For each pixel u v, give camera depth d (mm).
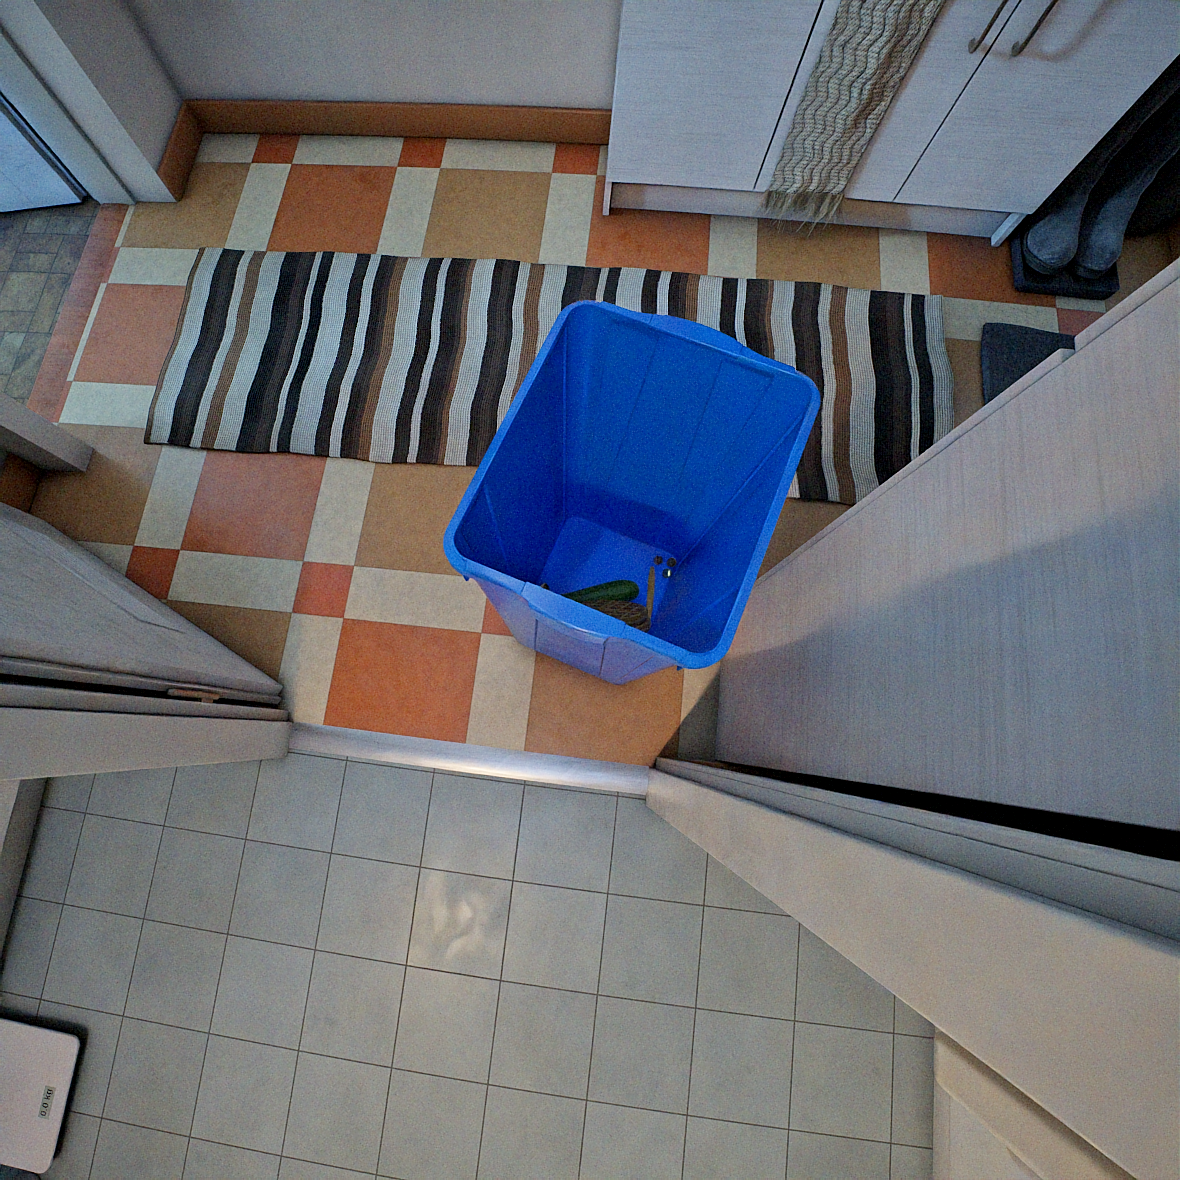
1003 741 280
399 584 872
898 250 958
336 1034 747
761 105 778
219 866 799
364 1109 727
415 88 979
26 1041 739
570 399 571
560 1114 716
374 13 872
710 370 465
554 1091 722
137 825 816
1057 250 883
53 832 819
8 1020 748
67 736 436
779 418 479
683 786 579
